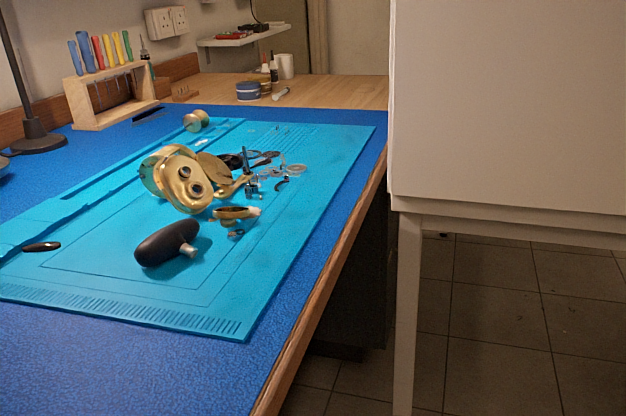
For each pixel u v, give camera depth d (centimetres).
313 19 296.7
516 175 58.2
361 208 64.5
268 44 307.0
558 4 48.8
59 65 106.4
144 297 47.2
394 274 140.1
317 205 64.0
